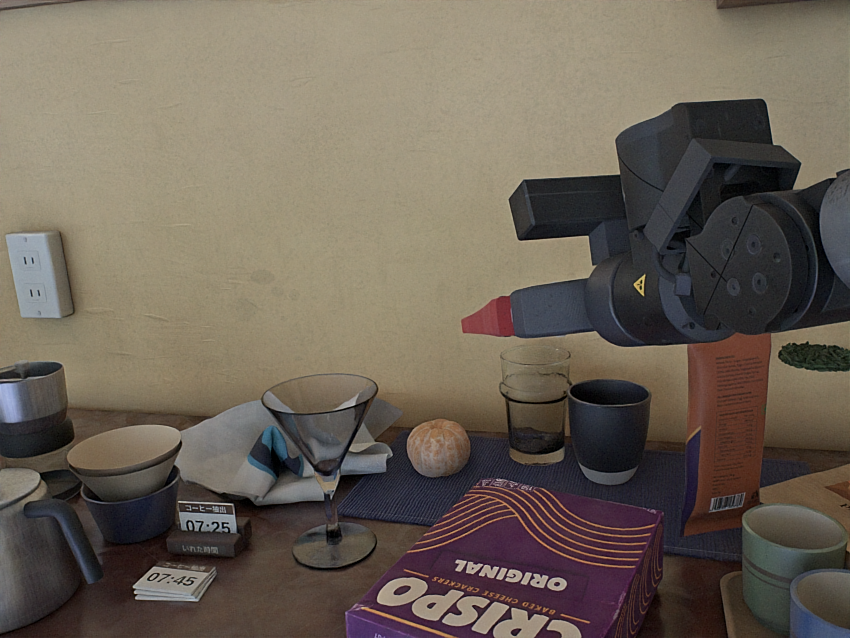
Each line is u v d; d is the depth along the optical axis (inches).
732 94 30.64
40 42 38.36
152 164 38.46
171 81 37.00
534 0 31.69
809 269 11.42
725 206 12.49
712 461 25.11
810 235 11.32
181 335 40.67
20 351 43.91
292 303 38.40
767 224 11.64
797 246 11.35
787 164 13.63
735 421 24.86
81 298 41.79
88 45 37.69
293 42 34.89
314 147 35.93
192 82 36.73
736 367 24.44
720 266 12.80
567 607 19.20
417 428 31.81
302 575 25.56
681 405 34.47
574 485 30.57
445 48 33.15
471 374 36.81
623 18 30.97
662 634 21.65
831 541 21.27
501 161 33.78
